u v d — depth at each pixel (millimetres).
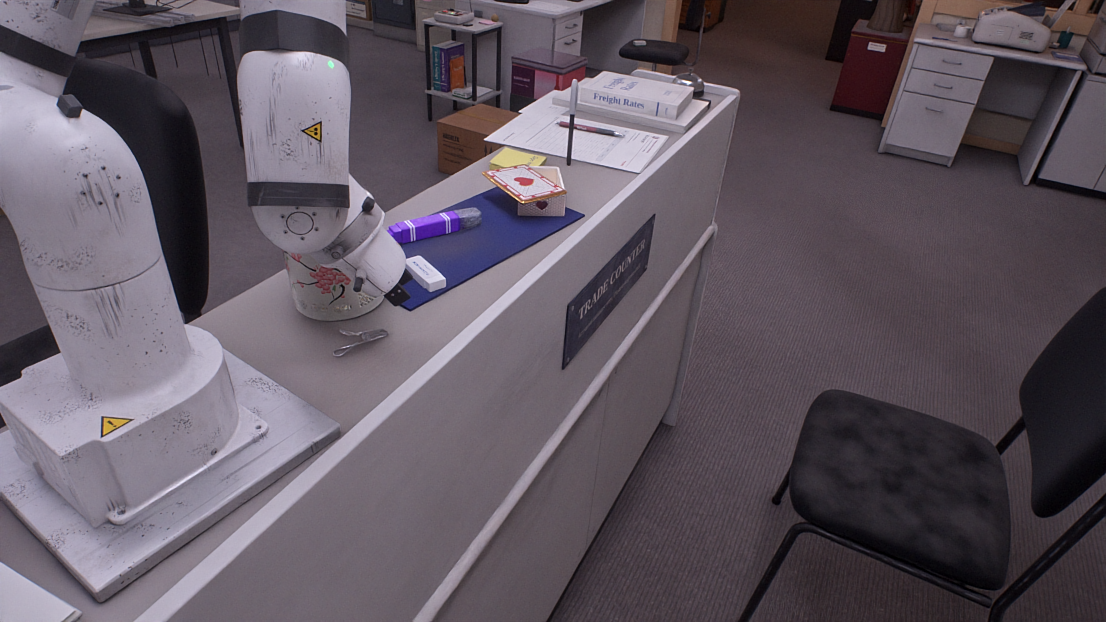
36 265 439
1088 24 4299
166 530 502
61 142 409
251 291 791
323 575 614
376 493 655
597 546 1809
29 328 2368
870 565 1828
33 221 418
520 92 3902
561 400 1094
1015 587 1233
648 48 4532
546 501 1214
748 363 2531
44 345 1561
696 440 2171
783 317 2811
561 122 1332
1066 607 1768
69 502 511
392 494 684
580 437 1291
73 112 417
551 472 1187
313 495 563
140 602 470
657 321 1598
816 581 1773
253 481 545
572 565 1568
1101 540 1963
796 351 2619
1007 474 2156
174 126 1295
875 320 2848
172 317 510
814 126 4978
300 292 741
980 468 1470
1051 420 1287
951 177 4327
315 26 505
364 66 5335
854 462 1461
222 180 3456
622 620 1640
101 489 491
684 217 1495
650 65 5677
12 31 465
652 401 1851
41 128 407
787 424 2268
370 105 4585
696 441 2167
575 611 1649
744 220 3555
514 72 3858
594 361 1198
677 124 1368
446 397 727
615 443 1588
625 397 1536
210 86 4647
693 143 1366
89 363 482
